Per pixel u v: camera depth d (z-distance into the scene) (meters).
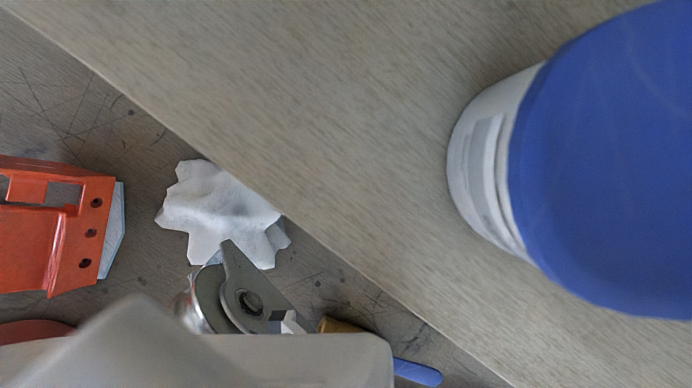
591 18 0.175
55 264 0.337
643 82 0.110
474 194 0.141
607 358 0.190
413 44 0.162
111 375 0.056
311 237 0.425
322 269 0.430
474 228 0.168
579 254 0.111
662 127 0.112
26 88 0.369
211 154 0.152
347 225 0.164
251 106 0.153
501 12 0.167
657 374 0.194
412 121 0.165
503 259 0.177
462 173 0.149
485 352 0.179
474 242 0.174
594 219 0.111
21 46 0.367
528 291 0.180
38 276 0.349
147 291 0.401
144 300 0.071
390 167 0.165
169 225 0.372
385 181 0.165
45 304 0.387
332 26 0.156
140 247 0.397
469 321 0.176
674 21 0.107
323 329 0.407
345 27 0.157
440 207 0.170
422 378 0.410
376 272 0.167
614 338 0.190
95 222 0.366
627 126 0.110
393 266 0.168
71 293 0.389
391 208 0.166
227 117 0.152
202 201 0.353
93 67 0.143
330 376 0.145
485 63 0.168
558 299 0.183
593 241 0.111
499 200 0.125
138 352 0.059
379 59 0.160
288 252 0.422
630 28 0.106
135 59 0.145
